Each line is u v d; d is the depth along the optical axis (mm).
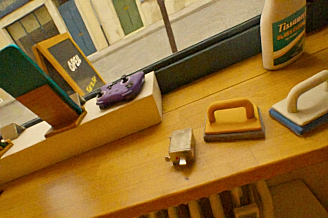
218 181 275
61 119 480
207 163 305
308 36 478
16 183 525
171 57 545
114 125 460
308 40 464
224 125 330
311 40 458
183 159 311
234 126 317
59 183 436
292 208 536
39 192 442
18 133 631
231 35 517
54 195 409
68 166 479
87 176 412
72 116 471
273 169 263
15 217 407
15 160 513
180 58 546
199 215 430
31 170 530
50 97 420
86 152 496
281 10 367
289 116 285
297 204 538
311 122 269
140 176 345
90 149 495
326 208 653
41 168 527
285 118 293
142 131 461
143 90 457
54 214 362
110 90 469
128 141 452
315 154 250
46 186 450
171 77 554
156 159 363
